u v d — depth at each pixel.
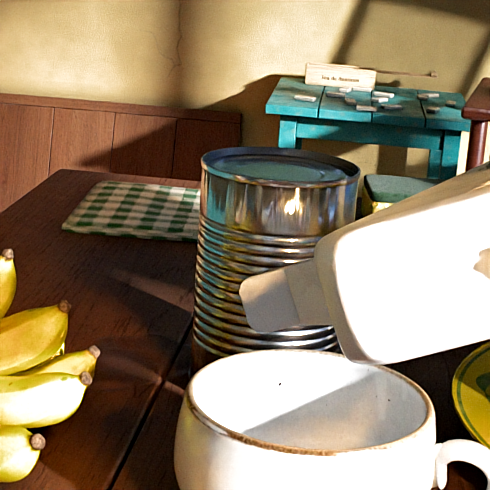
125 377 0.562
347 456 0.373
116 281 0.708
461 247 0.270
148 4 3.148
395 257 0.276
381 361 0.283
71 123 3.221
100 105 3.208
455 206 0.271
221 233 0.518
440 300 0.274
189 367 0.580
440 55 3.086
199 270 0.539
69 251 0.762
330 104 2.695
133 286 0.701
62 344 0.532
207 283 0.532
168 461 0.481
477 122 2.226
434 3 3.049
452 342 0.275
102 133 3.213
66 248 0.768
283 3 3.101
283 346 0.523
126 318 0.645
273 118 3.192
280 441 0.464
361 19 3.086
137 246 0.784
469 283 0.271
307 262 0.332
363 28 3.092
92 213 0.832
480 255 0.269
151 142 3.199
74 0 3.171
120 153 3.211
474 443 0.398
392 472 0.381
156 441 0.499
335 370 0.458
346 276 0.282
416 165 3.177
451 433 0.527
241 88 3.180
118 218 0.822
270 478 0.375
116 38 3.186
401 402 0.441
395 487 0.383
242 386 0.455
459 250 0.271
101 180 0.966
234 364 0.447
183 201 0.891
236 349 0.527
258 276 0.349
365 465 0.375
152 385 0.557
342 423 0.463
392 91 2.992
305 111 2.623
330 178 0.530
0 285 0.496
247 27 3.132
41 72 3.240
